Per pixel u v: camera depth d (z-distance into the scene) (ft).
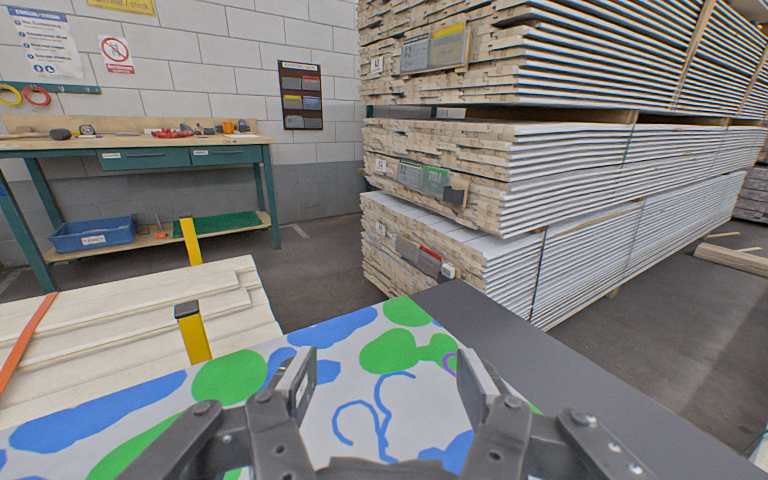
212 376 1.399
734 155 8.267
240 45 7.523
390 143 4.583
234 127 7.893
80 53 6.150
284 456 0.235
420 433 1.175
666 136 5.132
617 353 4.759
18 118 5.937
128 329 2.744
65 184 6.732
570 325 5.376
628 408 1.305
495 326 1.794
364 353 1.560
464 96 3.225
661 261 7.960
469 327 1.779
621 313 5.754
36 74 5.934
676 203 6.961
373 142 5.076
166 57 6.869
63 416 1.200
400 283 5.067
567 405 1.311
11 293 5.821
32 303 2.946
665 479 1.049
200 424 0.292
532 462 0.299
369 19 4.373
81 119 6.409
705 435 1.202
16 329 2.600
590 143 3.789
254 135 7.268
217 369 1.438
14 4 5.506
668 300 6.220
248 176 8.738
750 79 6.653
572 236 4.369
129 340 2.675
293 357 0.453
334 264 7.300
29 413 2.050
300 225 9.749
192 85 7.301
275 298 5.905
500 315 1.896
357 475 0.239
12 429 1.147
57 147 5.071
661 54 3.951
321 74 8.801
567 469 0.287
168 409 1.240
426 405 1.290
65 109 6.319
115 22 6.254
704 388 4.175
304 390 0.405
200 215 8.439
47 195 6.400
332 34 8.584
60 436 1.127
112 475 1.013
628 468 0.242
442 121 3.984
